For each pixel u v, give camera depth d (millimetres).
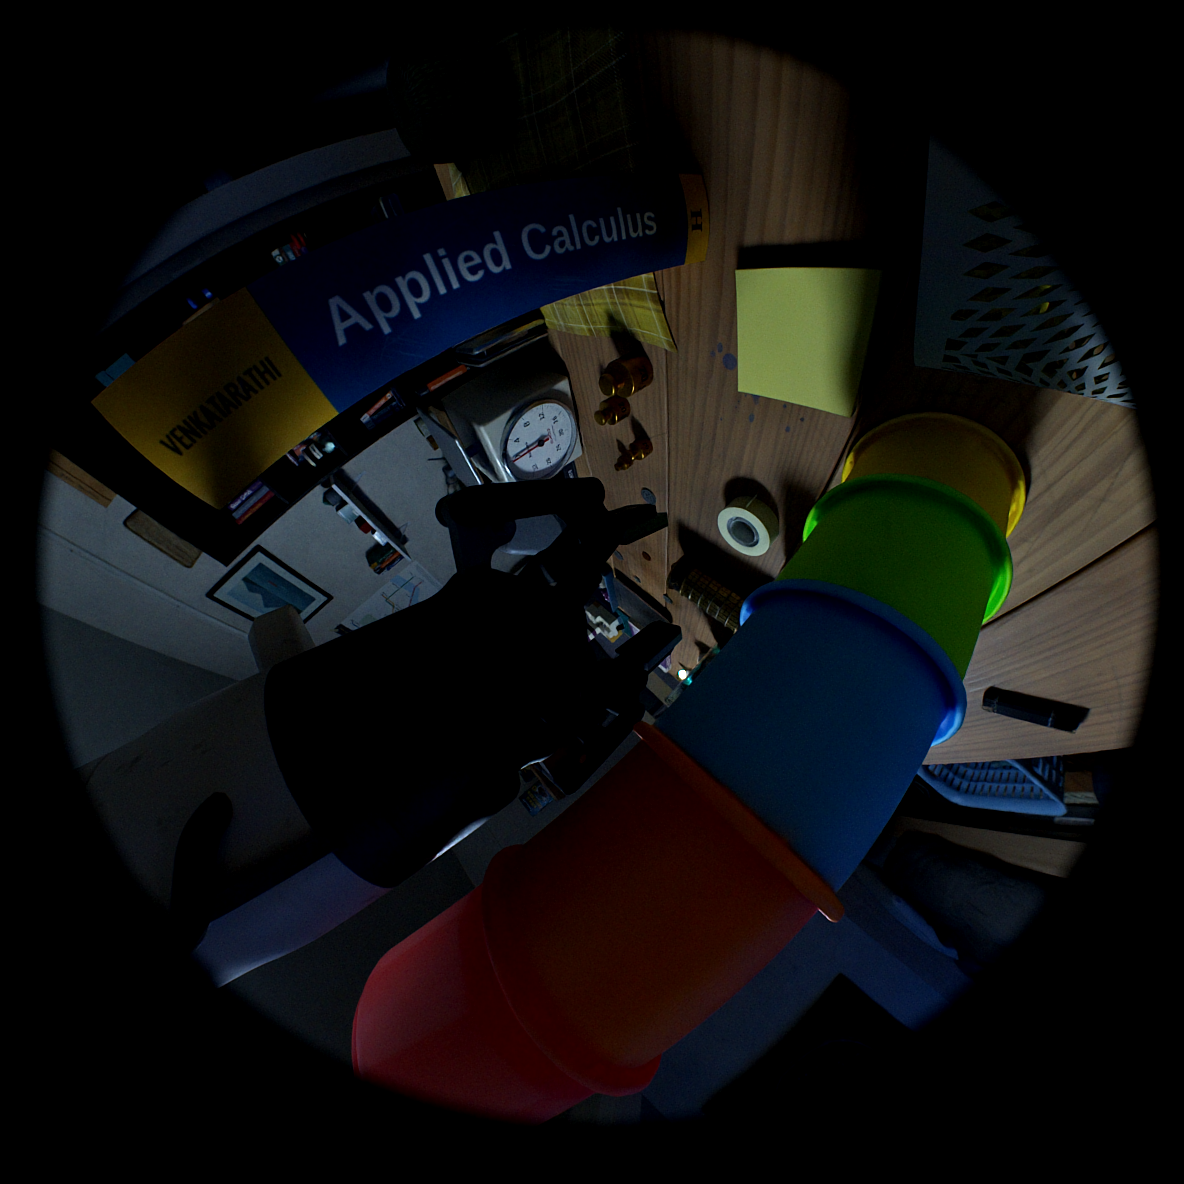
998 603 81
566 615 107
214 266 444
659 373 235
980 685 160
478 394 323
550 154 134
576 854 65
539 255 91
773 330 139
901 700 61
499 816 2012
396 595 1949
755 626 99
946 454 96
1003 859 591
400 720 59
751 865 51
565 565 115
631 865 58
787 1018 965
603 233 97
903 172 56
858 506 106
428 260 71
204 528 834
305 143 914
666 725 88
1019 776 615
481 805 67
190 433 53
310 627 1585
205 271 431
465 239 74
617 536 126
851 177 68
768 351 150
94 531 591
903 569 77
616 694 130
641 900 51
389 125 773
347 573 1611
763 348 151
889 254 80
